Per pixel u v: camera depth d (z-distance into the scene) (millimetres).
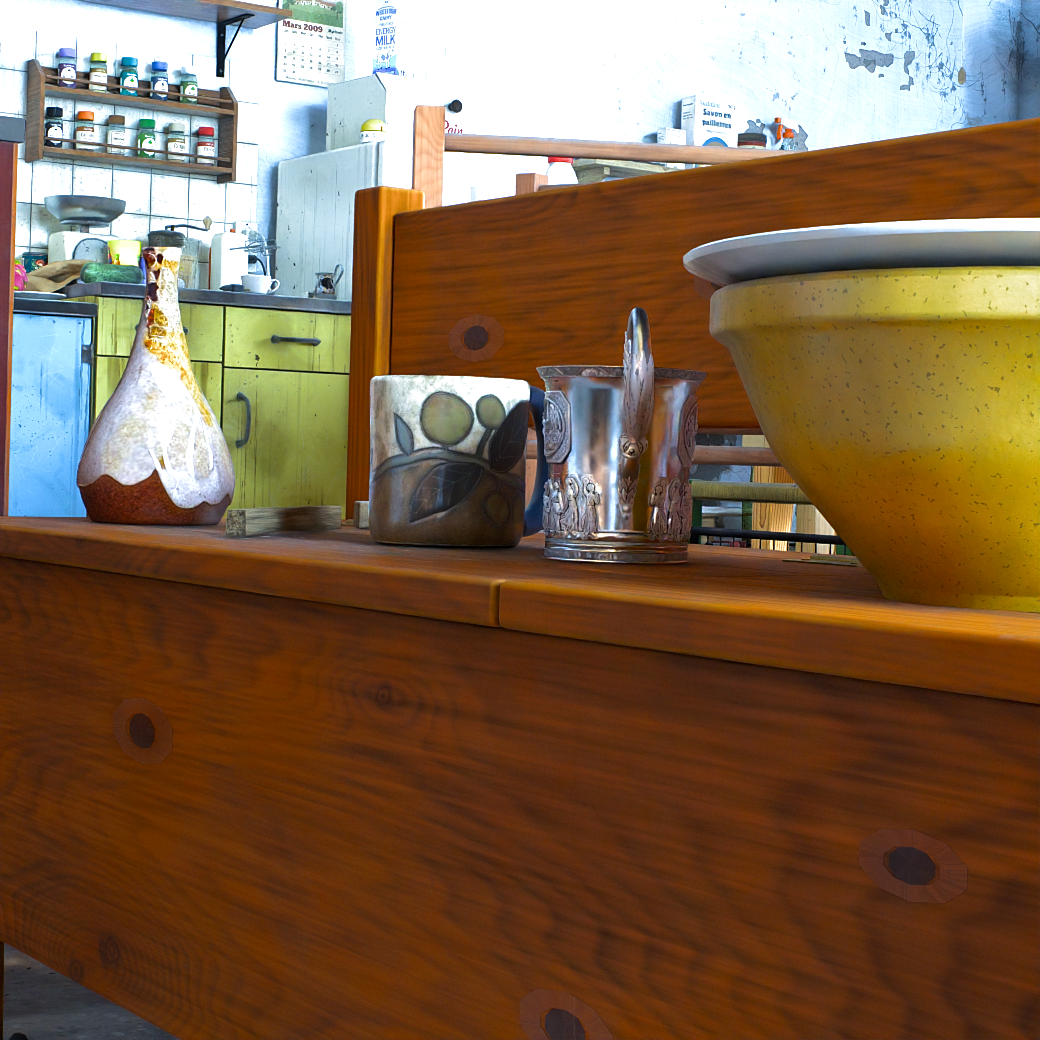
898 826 743
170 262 1469
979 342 735
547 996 915
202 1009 1187
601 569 1028
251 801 1140
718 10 6307
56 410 4471
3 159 2480
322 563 1037
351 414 1729
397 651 1018
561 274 1512
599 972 885
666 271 1414
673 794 846
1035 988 691
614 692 878
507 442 1216
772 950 797
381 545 1235
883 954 749
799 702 786
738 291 813
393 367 1698
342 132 5200
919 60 6841
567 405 1091
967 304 727
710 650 795
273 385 4790
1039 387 735
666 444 1089
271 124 5395
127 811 1270
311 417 4854
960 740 720
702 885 831
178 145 5165
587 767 893
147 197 5187
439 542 1204
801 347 787
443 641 985
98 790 1305
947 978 723
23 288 4612
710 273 853
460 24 5736
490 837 952
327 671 1074
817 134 6572
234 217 5337
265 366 4775
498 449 1211
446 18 5707
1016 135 1163
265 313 4769
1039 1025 689
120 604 1280
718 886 823
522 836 932
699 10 6261
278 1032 1114
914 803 737
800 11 6509
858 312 752
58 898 1356
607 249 1468
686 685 840
